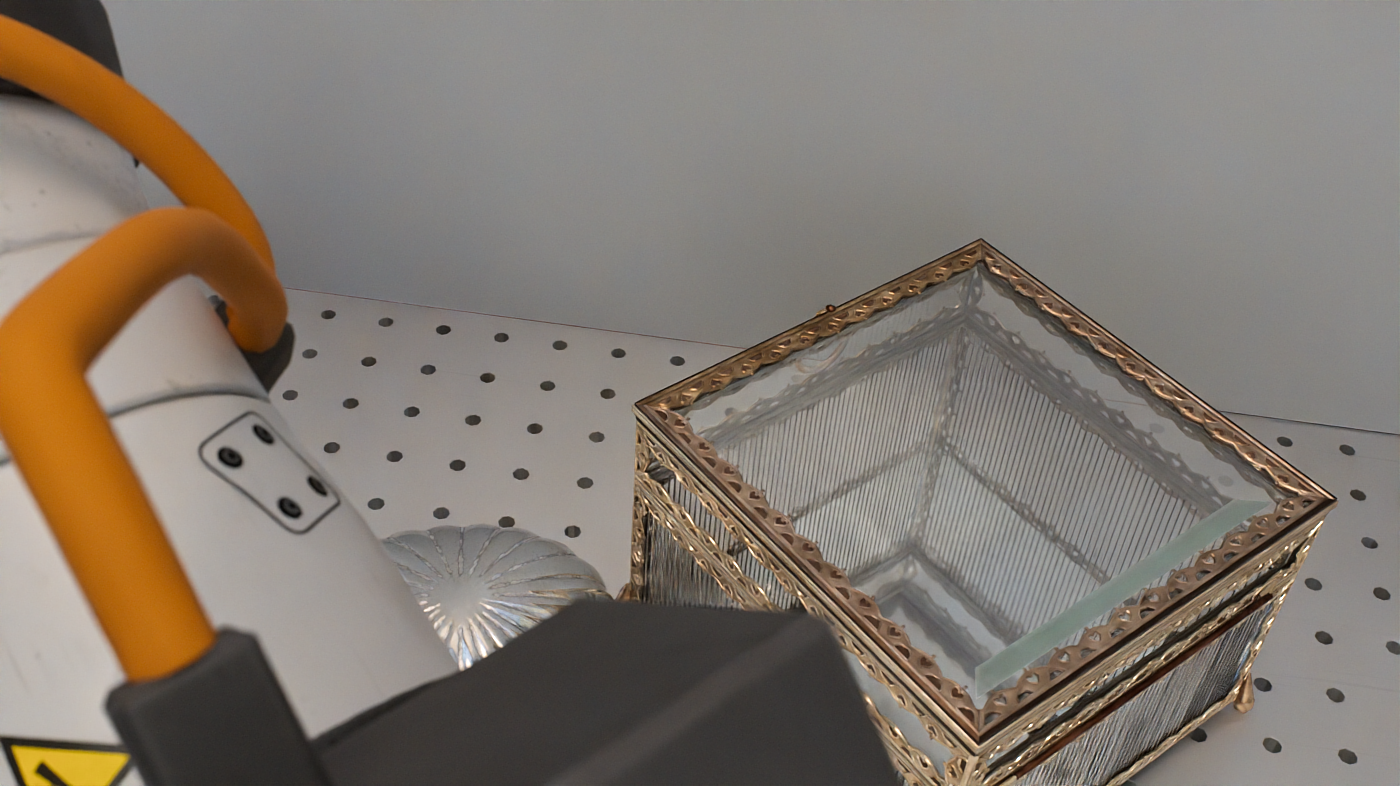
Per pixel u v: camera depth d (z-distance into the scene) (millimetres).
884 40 551
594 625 149
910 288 528
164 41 594
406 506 585
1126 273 604
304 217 644
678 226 619
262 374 234
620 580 564
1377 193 564
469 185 620
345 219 641
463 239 640
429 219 635
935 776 420
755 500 453
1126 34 536
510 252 641
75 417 115
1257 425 640
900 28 547
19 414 114
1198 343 622
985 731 399
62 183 213
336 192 632
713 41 561
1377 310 599
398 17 573
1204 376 633
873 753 125
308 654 191
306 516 205
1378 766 522
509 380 638
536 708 132
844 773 123
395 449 606
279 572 196
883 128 575
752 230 615
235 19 583
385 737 143
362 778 134
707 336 656
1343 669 551
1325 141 553
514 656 151
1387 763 523
